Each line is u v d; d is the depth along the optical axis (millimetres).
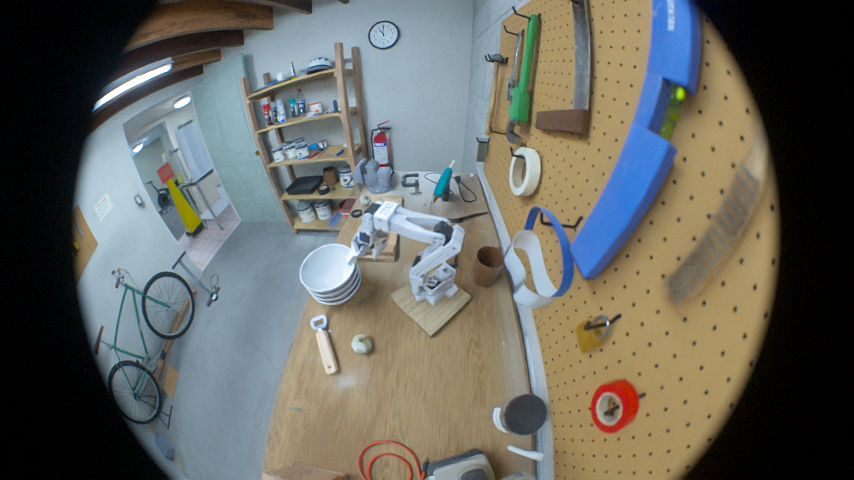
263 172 1697
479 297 536
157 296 759
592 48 152
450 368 396
